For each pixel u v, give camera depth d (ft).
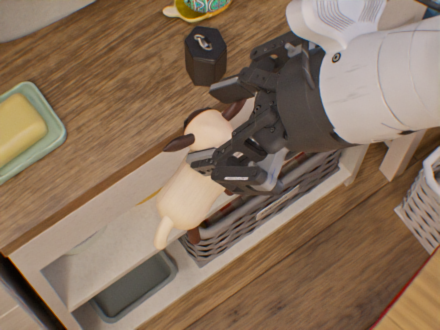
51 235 3.135
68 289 4.307
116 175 3.051
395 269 5.858
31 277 3.570
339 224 5.959
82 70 3.141
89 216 3.220
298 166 5.160
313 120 2.162
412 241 5.919
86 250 4.369
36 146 3.036
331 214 5.981
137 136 3.061
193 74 3.047
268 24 3.197
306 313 5.768
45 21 3.196
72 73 3.138
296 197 5.635
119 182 3.133
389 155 5.795
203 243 5.197
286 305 5.785
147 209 4.435
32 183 3.008
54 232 3.130
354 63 2.054
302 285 5.827
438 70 1.876
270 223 5.724
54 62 3.152
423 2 2.180
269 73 2.409
